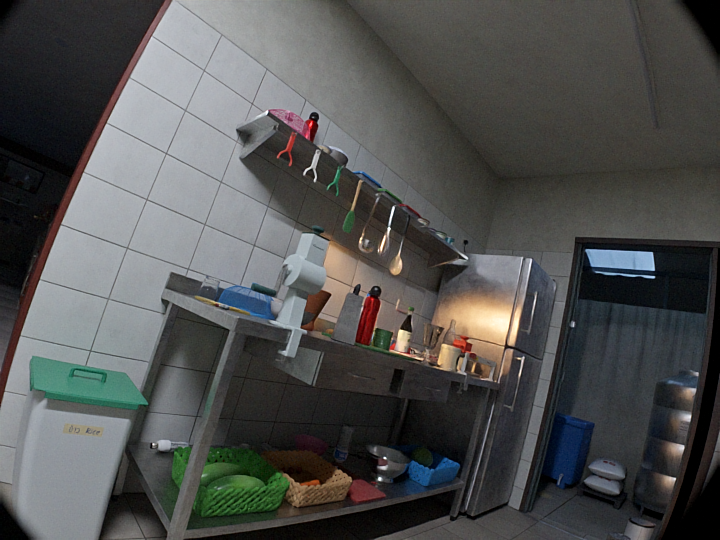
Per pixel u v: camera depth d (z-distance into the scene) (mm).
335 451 1662
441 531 1830
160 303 1426
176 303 1282
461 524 1973
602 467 3019
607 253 3858
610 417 3564
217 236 1574
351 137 2078
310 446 1875
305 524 1564
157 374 1429
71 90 4064
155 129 1367
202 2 1440
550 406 2508
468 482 2113
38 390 887
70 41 3016
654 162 2443
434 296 2763
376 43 2171
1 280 5071
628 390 3535
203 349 1559
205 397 1575
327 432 2089
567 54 1871
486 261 2539
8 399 1069
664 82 1777
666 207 2378
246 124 1526
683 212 2289
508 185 3341
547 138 2632
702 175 2253
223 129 1559
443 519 1990
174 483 1141
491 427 2142
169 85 1388
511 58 2037
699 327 3252
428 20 1961
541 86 2166
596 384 3769
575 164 2818
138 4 2384
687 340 3297
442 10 1868
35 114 5223
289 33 1748
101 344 1281
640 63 1700
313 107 1882
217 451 1324
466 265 2636
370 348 1439
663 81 1774
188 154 1464
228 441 1660
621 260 3872
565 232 2846
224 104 1553
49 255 1153
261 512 1140
